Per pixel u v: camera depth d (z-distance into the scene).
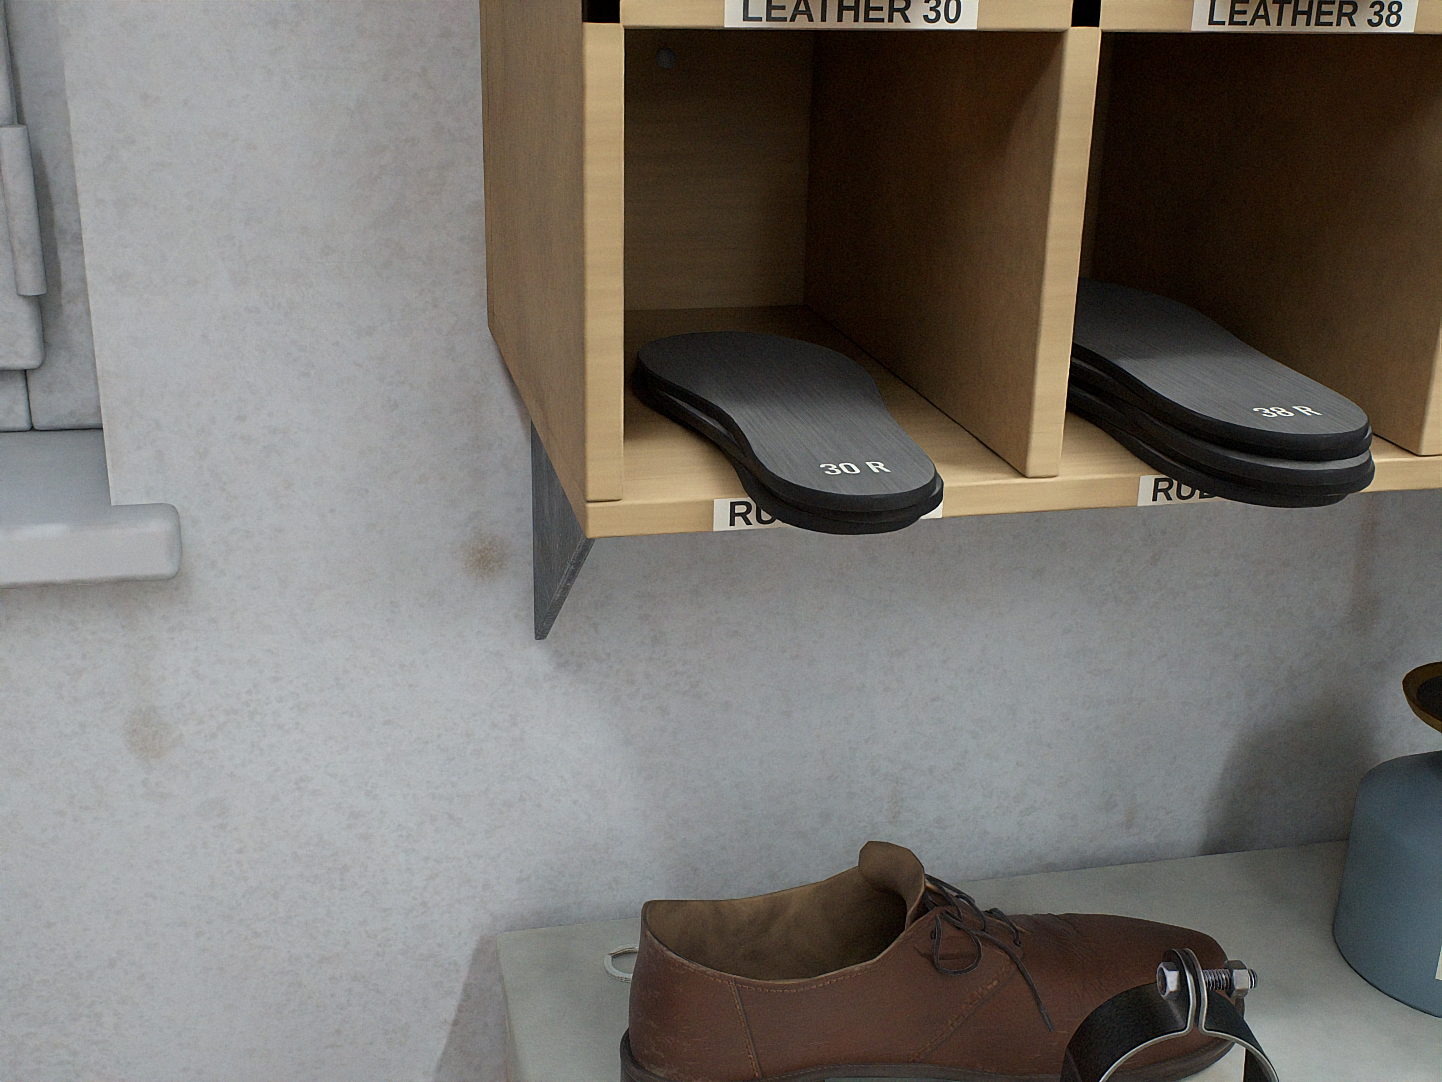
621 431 0.508
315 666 0.821
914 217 0.631
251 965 0.869
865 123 0.680
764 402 0.568
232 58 0.719
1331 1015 0.810
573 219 0.502
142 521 0.755
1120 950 0.772
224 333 0.757
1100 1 0.496
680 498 0.520
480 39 0.737
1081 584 0.903
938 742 0.916
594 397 0.502
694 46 0.733
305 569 0.803
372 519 0.802
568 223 0.512
